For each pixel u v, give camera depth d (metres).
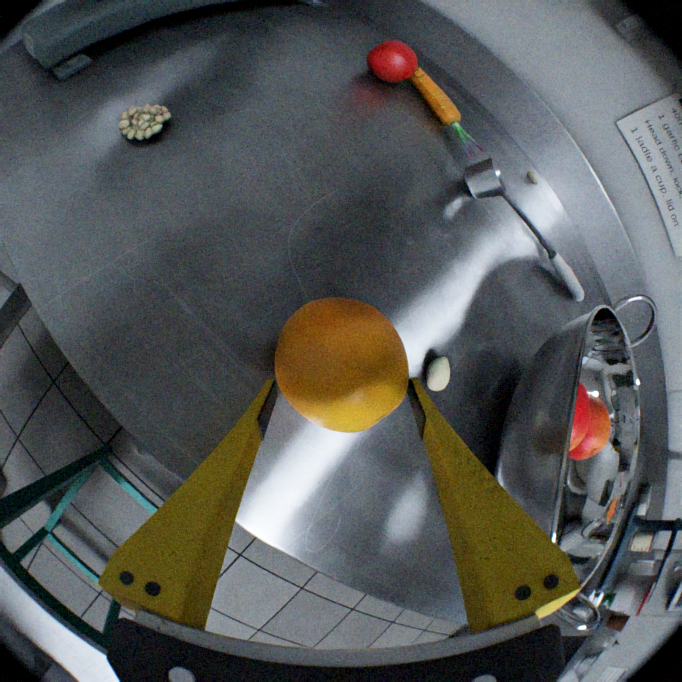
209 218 0.178
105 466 0.690
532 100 0.314
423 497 0.205
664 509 0.605
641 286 0.381
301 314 0.146
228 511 0.085
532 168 0.398
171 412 0.153
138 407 0.145
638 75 0.125
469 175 0.265
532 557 0.053
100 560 0.680
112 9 0.099
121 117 0.145
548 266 0.337
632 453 0.235
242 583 0.882
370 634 1.009
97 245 0.146
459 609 0.202
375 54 0.237
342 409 0.131
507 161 0.356
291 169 0.207
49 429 0.715
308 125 0.222
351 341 0.129
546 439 0.156
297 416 0.180
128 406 0.143
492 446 0.240
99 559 0.679
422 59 0.349
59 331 0.130
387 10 0.305
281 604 0.912
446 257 0.252
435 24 0.291
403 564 0.189
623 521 0.449
